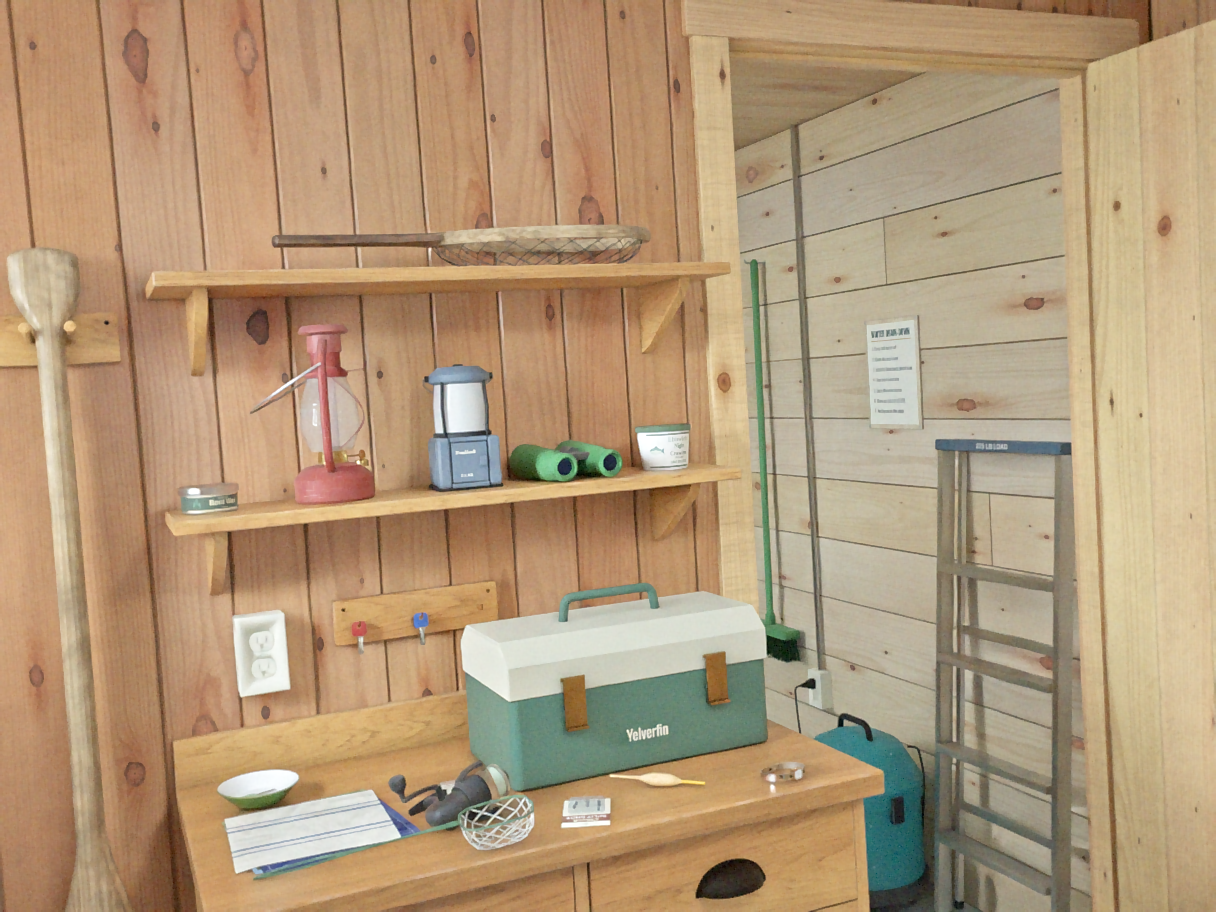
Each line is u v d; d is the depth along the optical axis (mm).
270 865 1402
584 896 1466
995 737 3027
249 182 1745
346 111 1801
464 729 1879
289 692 1790
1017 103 2784
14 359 1615
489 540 1908
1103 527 2418
